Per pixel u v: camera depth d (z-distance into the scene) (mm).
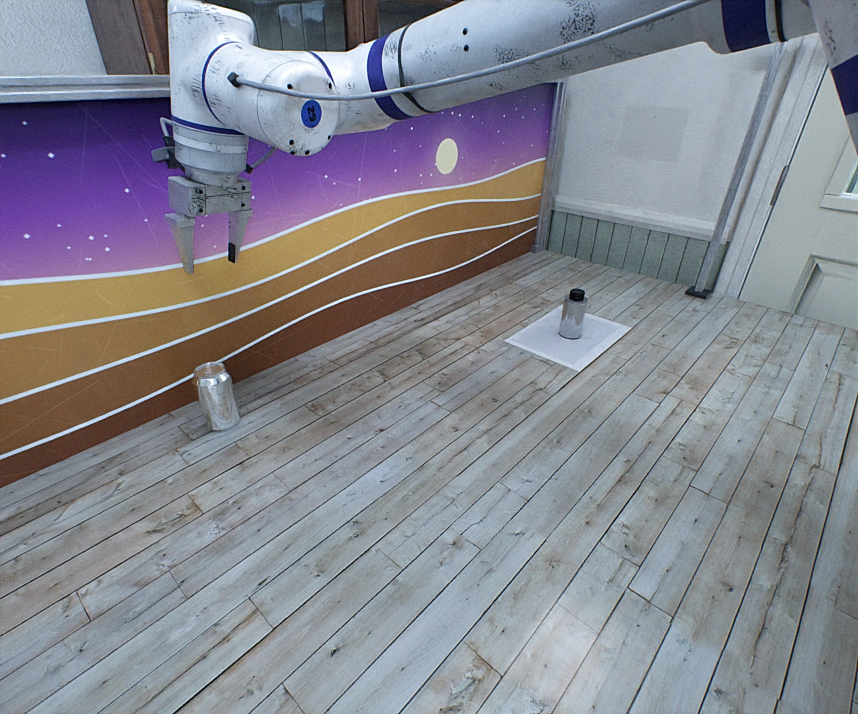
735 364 1138
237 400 1006
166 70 983
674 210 1586
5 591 638
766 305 1511
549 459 860
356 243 1172
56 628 597
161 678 549
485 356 1164
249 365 1071
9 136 650
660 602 631
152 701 529
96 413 864
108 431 892
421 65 540
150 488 796
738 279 1528
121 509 758
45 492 787
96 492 787
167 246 851
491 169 1462
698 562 683
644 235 1682
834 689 544
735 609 624
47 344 770
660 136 1532
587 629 600
